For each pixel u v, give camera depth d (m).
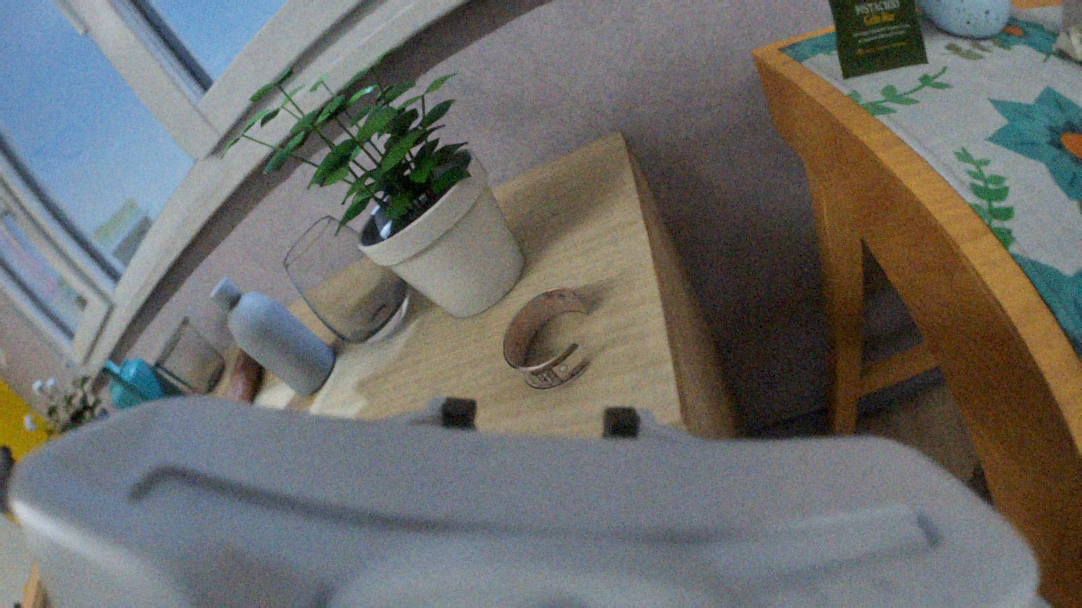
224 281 0.355
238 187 0.506
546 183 0.441
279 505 0.064
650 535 0.065
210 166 0.526
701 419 0.275
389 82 0.416
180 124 0.450
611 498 0.073
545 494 0.074
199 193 0.559
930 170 0.162
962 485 0.066
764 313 0.629
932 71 0.196
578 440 0.097
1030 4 0.164
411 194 0.285
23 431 1.263
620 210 0.347
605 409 0.147
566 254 0.346
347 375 0.409
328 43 0.416
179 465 0.065
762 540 0.063
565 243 0.356
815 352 0.686
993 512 0.054
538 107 0.436
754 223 0.519
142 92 0.422
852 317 0.490
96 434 0.058
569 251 0.346
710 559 0.060
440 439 0.092
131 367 0.598
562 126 0.451
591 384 0.255
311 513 0.064
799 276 0.572
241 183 0.458
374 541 0.060
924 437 0.684
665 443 0.096
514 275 0.351
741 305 0.621
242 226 0.554
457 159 0.346
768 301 0.611
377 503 0.066
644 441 0.098
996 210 0.127
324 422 0.094
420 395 0.330
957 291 0.146
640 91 0.415
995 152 0.139
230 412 0.091
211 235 0.565
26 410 1.312
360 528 0.063
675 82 0.404
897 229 0.198
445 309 0.360
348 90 0.421
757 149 0.447
